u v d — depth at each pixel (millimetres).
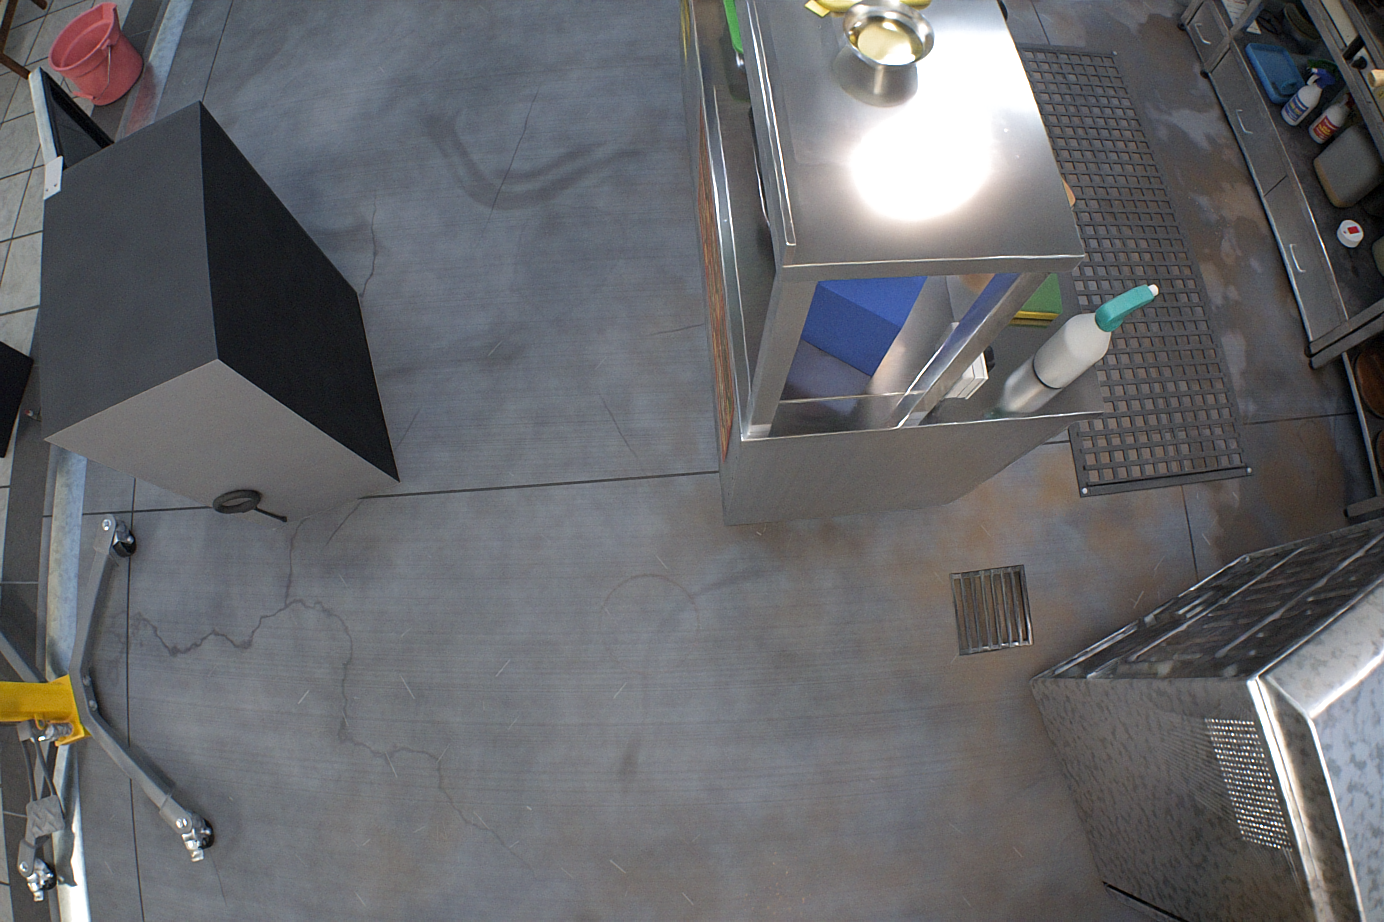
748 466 1255
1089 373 1094
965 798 1707
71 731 1637
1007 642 1845
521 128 2222
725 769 1742
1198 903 1170
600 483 1930
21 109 2373
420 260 2107
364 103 2270
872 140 641
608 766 1747
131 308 1134
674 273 2081
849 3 676
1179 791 1178
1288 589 1279
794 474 1337
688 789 1730
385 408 1991
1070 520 1885
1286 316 2039
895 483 1487
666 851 1690
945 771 1727
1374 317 1690
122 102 2336
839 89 656
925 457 1298
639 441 1958
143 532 1905
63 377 1103
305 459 1582
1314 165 1923
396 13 2379
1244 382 1981
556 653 1820
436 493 1928
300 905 1641
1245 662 1048
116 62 2223
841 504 1652
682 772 1741
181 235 1169
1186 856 1190
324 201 2172
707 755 1752
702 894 1660
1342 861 781
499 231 2126
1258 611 1258
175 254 1159
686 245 2103
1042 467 1924
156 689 1787
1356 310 1803
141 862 1654
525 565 1878
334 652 1821
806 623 1832
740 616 1839
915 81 659
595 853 1690
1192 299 2048
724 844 1693
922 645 1811
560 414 1979
